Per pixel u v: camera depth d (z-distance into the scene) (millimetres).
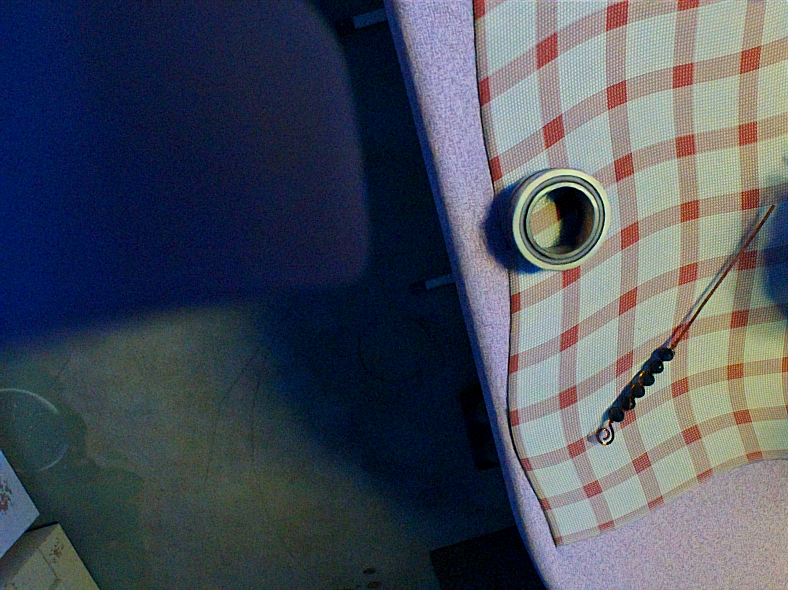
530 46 194
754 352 247
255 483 1257
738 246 229
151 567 1307
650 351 240
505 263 222
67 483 1207
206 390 1167
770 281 236
